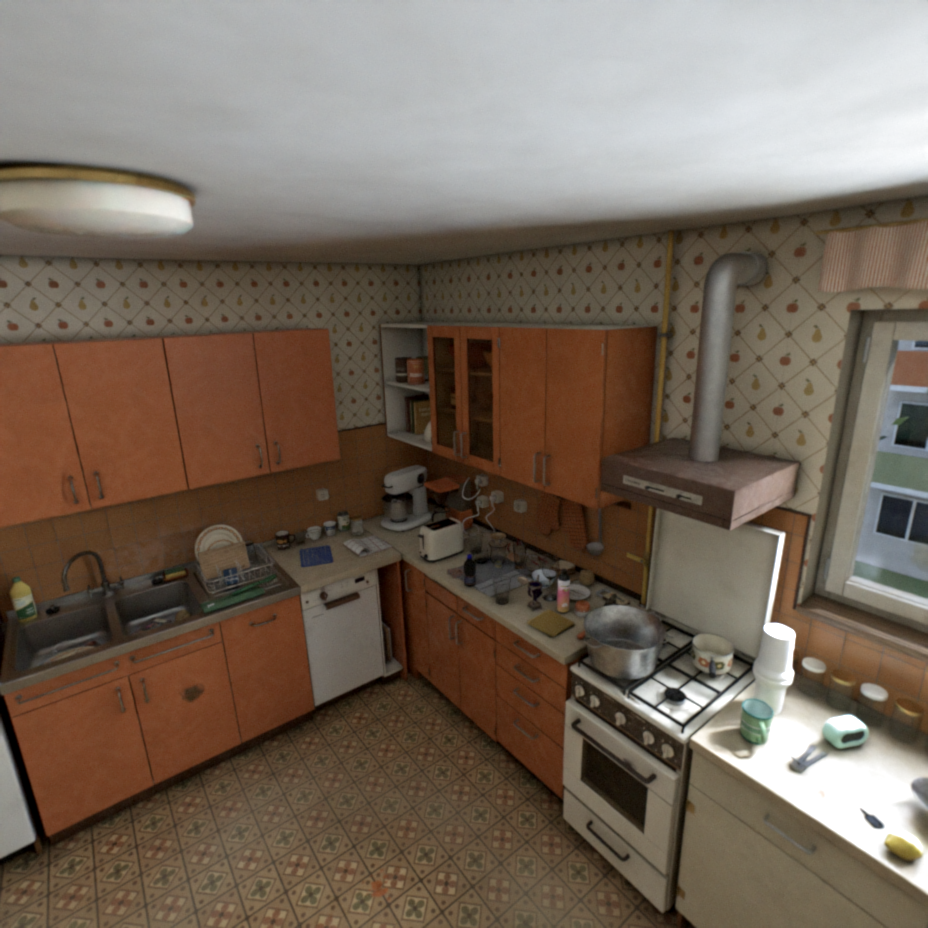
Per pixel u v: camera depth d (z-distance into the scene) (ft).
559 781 7.729
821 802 4.901
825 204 5.114
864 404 5.786
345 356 10.780
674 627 7.614
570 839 7.596
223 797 8.387
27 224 3.368
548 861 7.302
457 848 7.509
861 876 4.615
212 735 8.656
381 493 11.946
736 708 6.047
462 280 10.342
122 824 7.996
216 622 8.319
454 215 5.244
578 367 7.026
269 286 9.611
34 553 8.283
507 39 1.773
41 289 7.703
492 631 8.367
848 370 5.793
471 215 5.271
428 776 8.690
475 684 9.080
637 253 7.275
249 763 9.013
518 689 8.081
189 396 8.211
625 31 1.745
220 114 2.368
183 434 8.270
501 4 1.568
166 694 8.072
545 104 2.361
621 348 6.853
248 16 1.597
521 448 8.211
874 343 5.615
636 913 6.663
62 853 7.613
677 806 6.055
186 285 8.808
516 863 7.286
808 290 5.740
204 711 8.491
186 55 1.826
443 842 7.599
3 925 6.784
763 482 5.602
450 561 9.776
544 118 2.541
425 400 11.512
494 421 8.601
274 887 7.061
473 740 9.403
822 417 5.864
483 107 2.378
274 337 8.808
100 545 8.806
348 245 7.480
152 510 9.179
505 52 1.864
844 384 5.807
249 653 8.759
